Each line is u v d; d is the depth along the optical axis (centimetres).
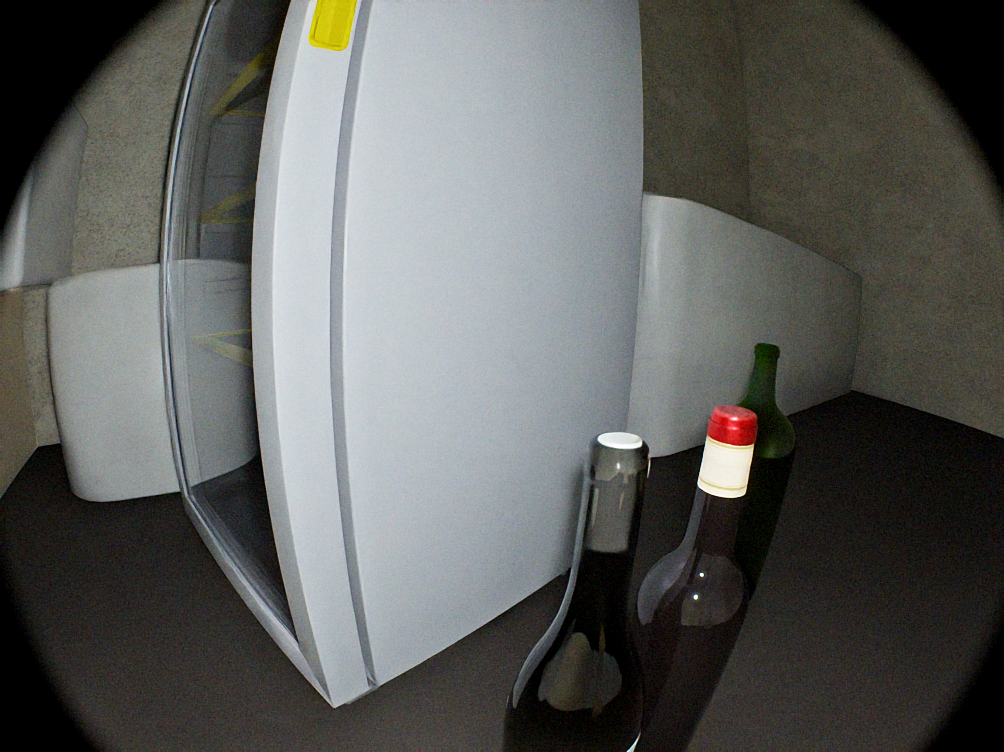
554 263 45.1
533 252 42.5
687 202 89.4
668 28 167.3
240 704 33.8
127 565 49.4
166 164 86.3
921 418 152.2
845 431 129.2
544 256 43.8
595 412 56.4
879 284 176.4
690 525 28.3
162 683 32.8
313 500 30.8
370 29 24.5
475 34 31.1
